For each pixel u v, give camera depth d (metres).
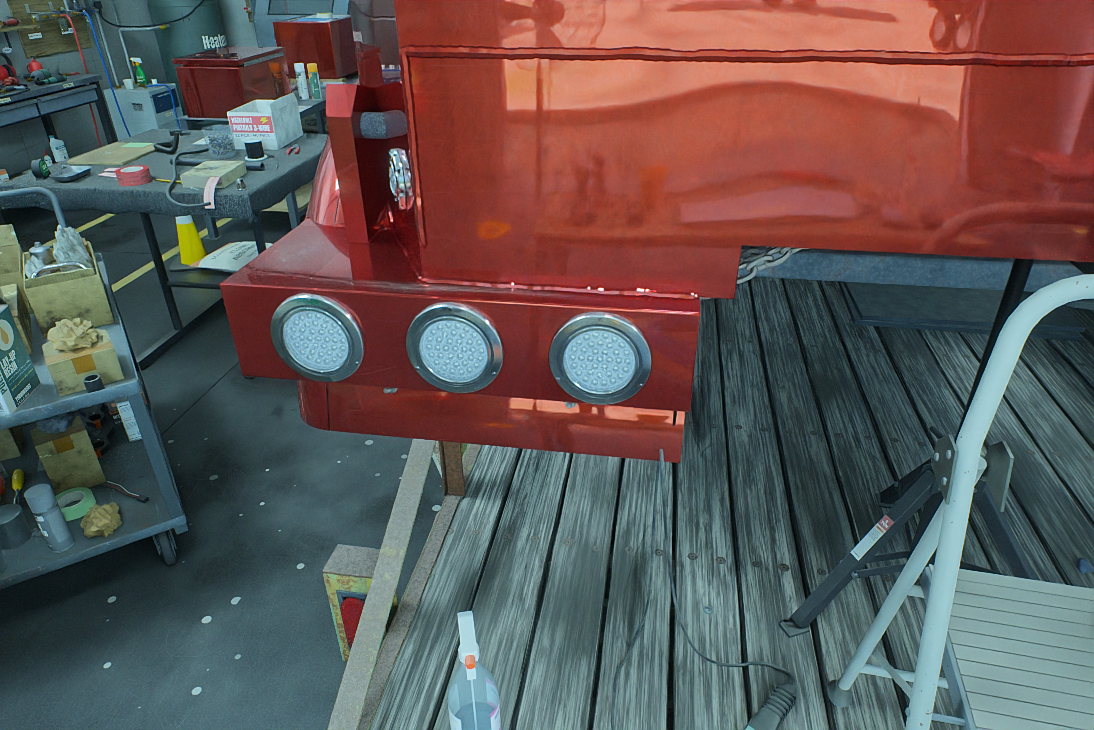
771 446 2.055
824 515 1.809
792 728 1.323
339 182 1.101
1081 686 0.877
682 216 0.909
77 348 2.009
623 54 0.821
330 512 2.571
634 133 0.869
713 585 1.616
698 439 2.087
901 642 1.482
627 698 1.378
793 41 0.793
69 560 2.090
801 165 0.856
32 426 2.699
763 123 0.839
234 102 4.466
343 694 1.292
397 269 1.051
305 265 1.068
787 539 1.738
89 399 1.935
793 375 2.387
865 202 0.865
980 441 0.791
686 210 0.905
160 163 3.162
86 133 6.329
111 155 3.242
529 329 0.968
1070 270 2.072
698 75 0.825
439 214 0.961
